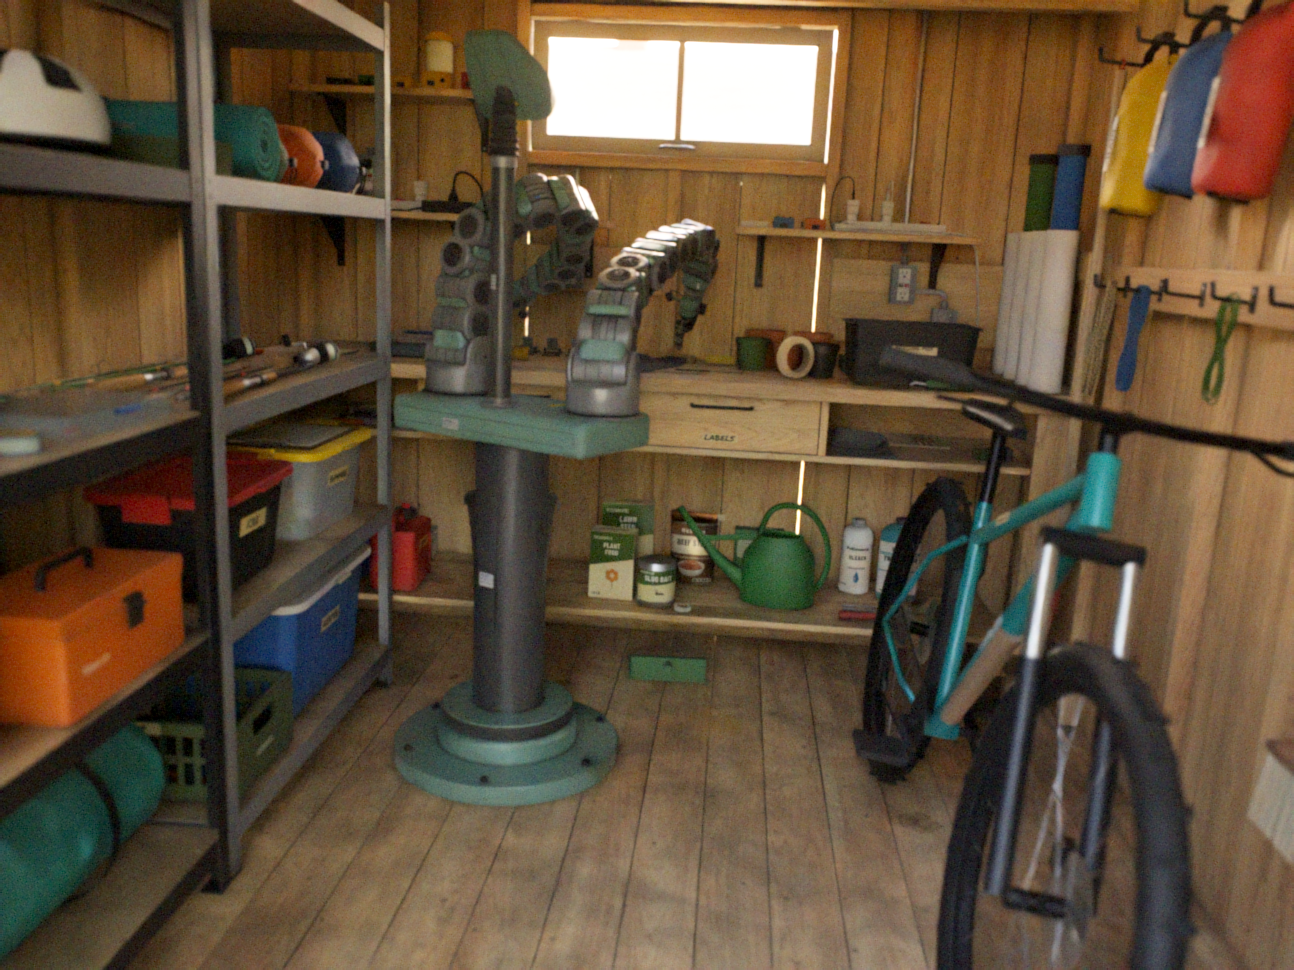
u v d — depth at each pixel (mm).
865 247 3360
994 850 1533
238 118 2035
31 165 1403
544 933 2014
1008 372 3096
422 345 3075
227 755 2077
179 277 2764
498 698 2599
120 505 2055
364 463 3641
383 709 2930
